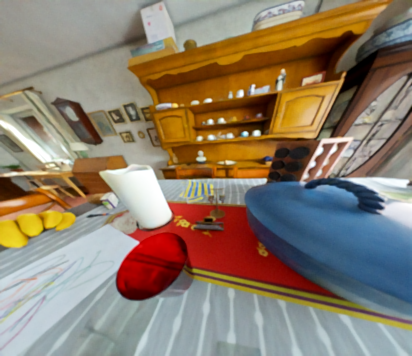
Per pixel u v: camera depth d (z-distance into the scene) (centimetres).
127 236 30.0
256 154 143.7
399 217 13.7
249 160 148.9
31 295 18.5
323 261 11.8
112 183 18.6
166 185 71.9
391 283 9.5
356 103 80.9
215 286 18.0
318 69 92.2
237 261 21.6
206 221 29.8
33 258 25.5
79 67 122.2
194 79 107.1
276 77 99.2
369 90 75.8
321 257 12.1
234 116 122.7
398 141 85.7
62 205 64.8
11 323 15.5
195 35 94.1
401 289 9.1
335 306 14.9
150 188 22.0
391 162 98.5
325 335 12.8
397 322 13.3
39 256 25.9
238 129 129.8
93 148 187.8
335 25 66.0
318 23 65.9
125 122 149.1
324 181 19.8
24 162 246.5
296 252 15.2
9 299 18.2
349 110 83.8
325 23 65.8
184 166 140.3
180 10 82.6
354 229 13.0
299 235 14.5
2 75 132.5
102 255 24.9
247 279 18.6
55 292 18.7
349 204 16.7
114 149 181.3
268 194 23.8
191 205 44.1
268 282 18.0
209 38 93.7
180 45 99.0
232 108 118.6
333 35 68.7
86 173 169.4
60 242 29.8
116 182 18.4
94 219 39.3
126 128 155.6
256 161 139.3
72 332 14.3
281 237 15.2
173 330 13.9
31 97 140.6
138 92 126.7
